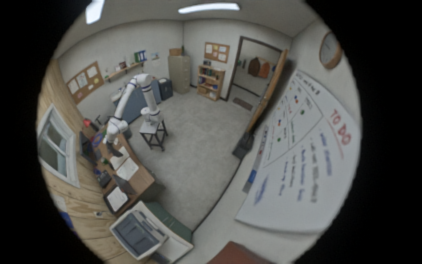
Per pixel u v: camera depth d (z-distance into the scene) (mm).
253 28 1224
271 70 2666
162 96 2860
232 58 2118
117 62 1430
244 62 3180
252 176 716
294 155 364
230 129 2393
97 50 801
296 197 184
